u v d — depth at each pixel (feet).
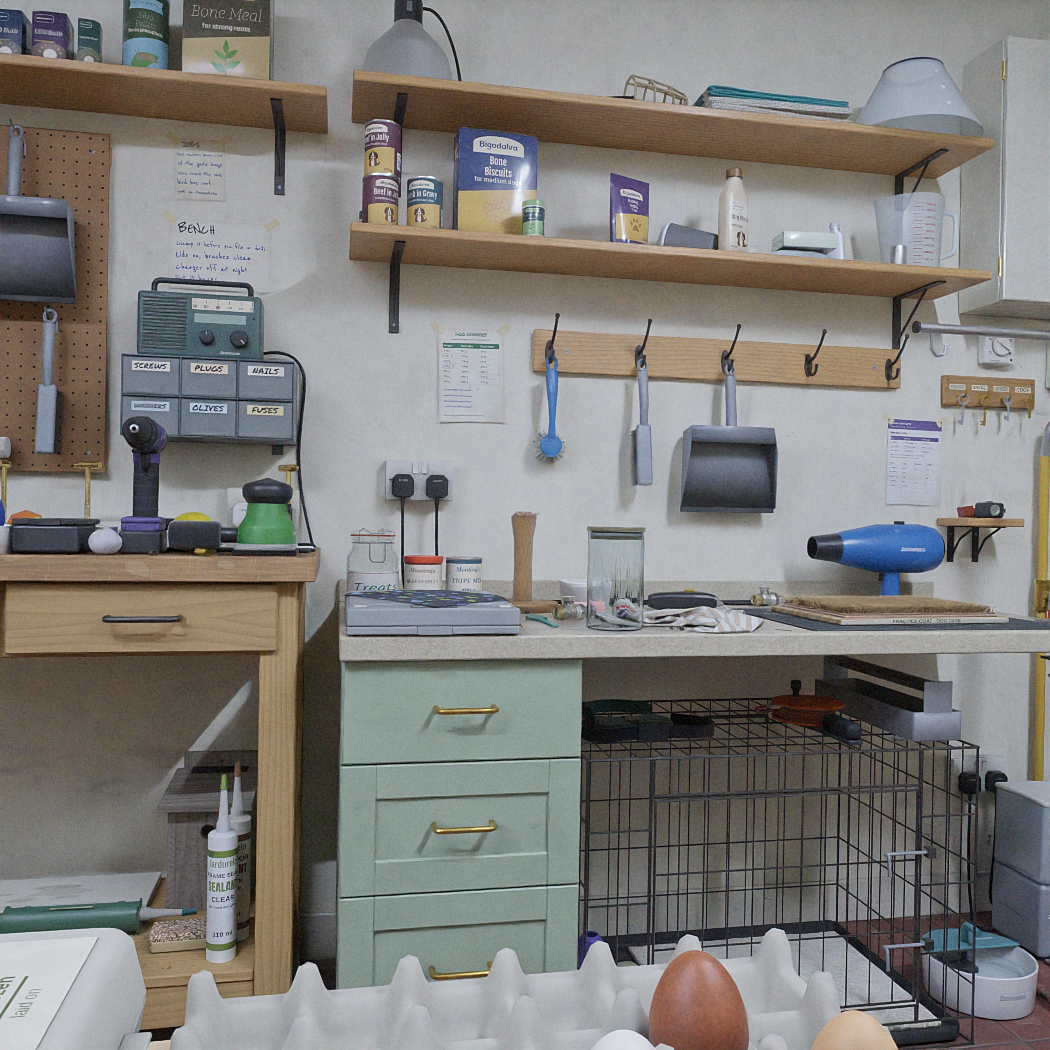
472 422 7.081
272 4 6.499
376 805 5.096
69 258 6.309
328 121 6.854
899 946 5.739
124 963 1.340
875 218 7.716
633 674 7.340
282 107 6.378
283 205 6.796
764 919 7.509
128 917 5.612
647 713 6.562
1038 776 7.863
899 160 7.404
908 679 6.225
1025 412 8.004
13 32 6.071
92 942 1.350
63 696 6.535
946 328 6.084
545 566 7.196
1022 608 8.008
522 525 6.455
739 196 6.857
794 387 7.586
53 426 6.204
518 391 7.147
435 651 5.060
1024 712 8.015
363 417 6.922
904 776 7.799
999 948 6.720
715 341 7.382
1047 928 6.995
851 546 7.136
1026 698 8.018
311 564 5.188
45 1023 1.136
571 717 5.280
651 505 7.358
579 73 7.220
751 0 7.487
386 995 1.508
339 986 5.042
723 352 7.386
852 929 7.516
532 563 7.176
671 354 7.313
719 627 5.392
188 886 6.020
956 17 7.843
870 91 7.693
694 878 7.447
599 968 1.562
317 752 6.872
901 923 7.646
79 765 6.558
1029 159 7.360
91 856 6.575
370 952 5.072
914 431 7.787
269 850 5.249
